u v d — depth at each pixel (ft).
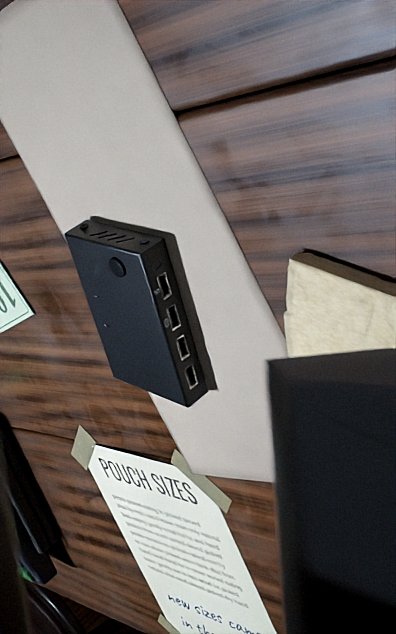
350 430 0.185
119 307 1.771
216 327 1.702
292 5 1.202
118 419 2.174
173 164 1.542
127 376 1.892
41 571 2.870
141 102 1.515
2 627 0.204
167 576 2.457
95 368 2.120
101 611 2.985
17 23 1.633
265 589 2.113
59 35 1.570
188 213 1.583
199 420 1.917
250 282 1.565
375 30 1.134
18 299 2.193
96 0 1.458
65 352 2.183
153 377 1.820
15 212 2.000
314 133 1.294
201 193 1.531
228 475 1.949
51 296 2.086
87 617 8.531
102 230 1.744
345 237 1.359
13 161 1.901
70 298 2.030
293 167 1.357
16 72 1.716
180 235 1.631
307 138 1.308
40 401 2.433
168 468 2.125
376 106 1.195
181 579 2.404
